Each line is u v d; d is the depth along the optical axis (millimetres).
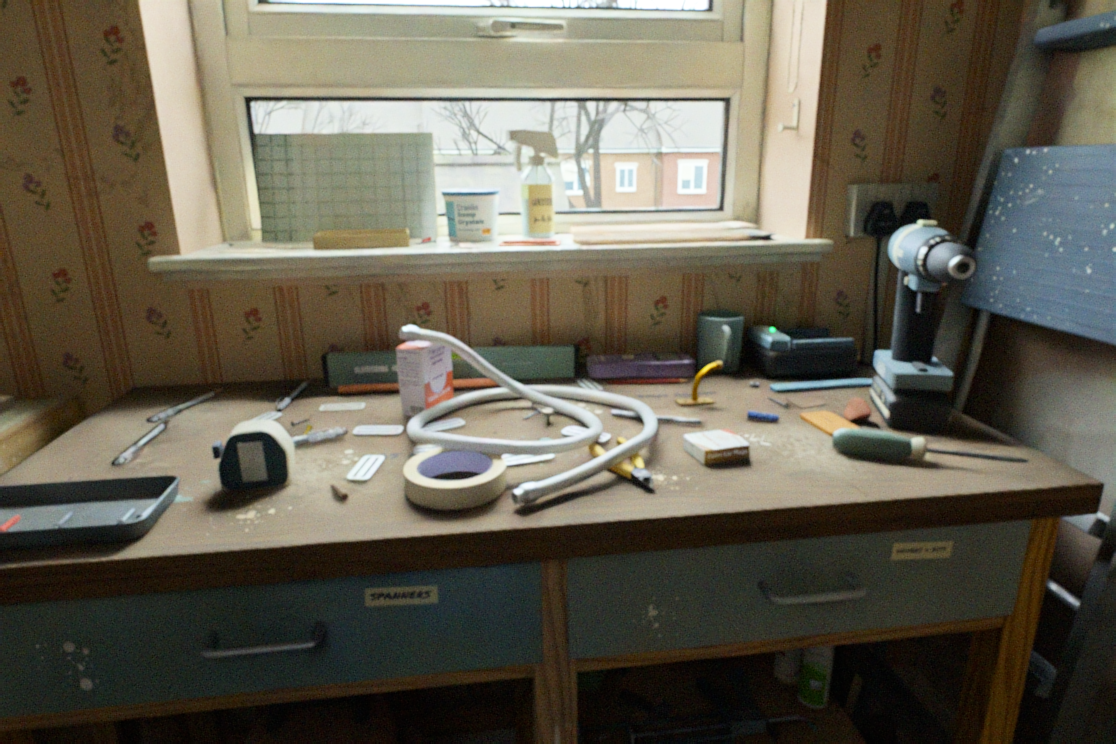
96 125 991
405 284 1112
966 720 877
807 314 1221
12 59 954
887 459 792
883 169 1165
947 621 795
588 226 1327
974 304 1100
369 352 1083
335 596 676
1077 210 933
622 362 1100
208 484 748
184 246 1067
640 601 725
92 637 654
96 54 966
